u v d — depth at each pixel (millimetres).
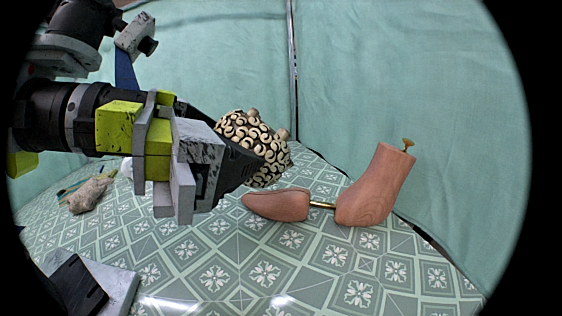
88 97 53
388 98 230
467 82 80
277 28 592
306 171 430
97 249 134
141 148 57
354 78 312
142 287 110
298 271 157
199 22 517
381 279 120
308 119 605
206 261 170
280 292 131
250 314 106
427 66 129
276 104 726
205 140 62
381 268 134
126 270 115
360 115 307
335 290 124
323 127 515
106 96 65
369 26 209
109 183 349
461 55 74
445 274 81
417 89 158
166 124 89
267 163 144
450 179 126
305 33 485
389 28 172
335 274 145
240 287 138
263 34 594
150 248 174
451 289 58
